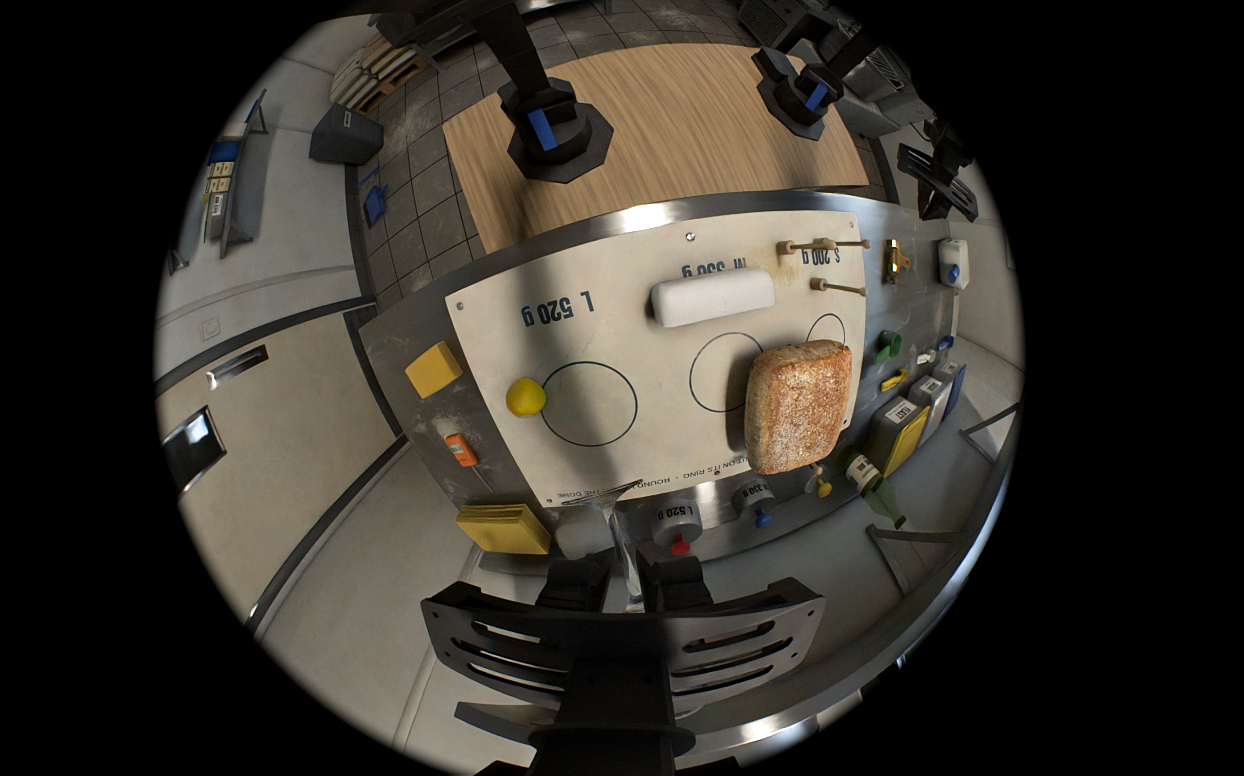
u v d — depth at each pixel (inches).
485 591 17.36
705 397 13.81
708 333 12.52
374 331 14.90
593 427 15.13
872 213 8.00
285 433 21.07
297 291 26.70
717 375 13.28
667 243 11.18
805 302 11.15
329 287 35.81
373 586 15.20
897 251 7.82
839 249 9.52
